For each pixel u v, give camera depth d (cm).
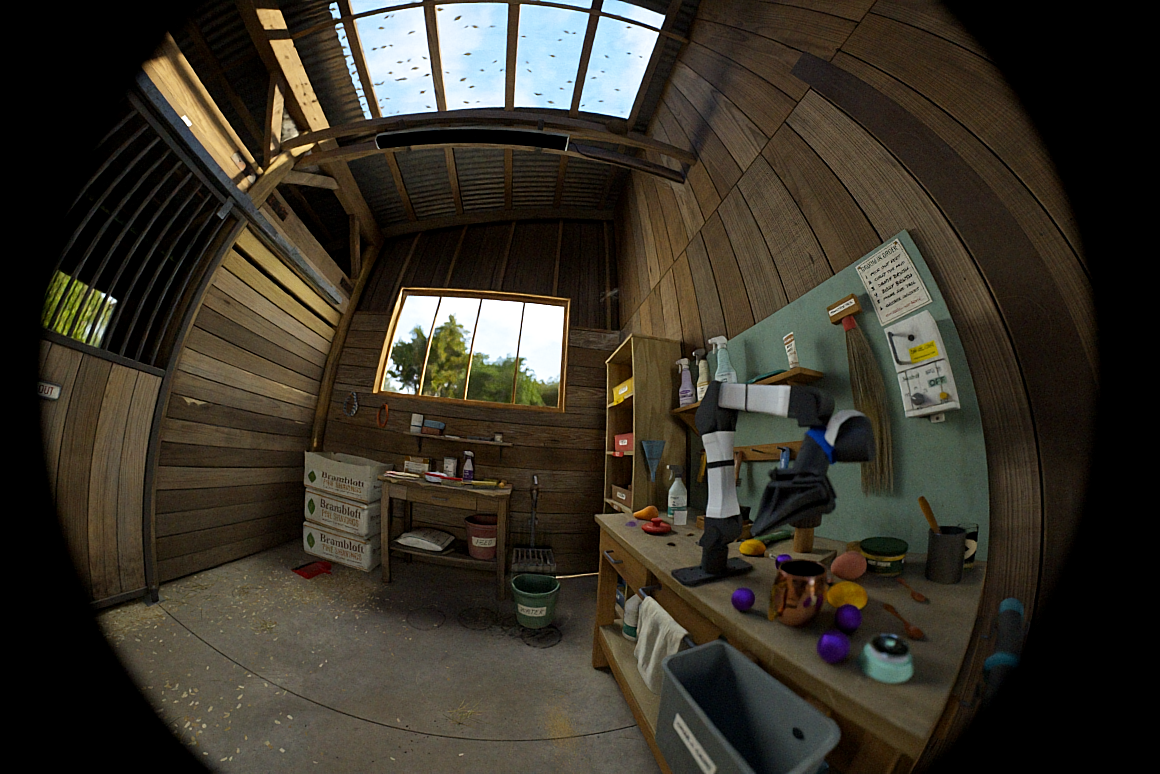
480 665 78.9
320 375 186.3
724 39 66.3
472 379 1431.4
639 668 40.0
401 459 201.4
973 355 17.3
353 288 218.4
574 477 225.8
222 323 78.4
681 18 84.6
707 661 25.8
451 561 185.5
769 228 79.0
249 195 70.5
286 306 133.3
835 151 41.6
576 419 240.2
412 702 47.4
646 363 144.7
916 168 20.5
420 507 193.6
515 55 114.2
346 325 215.1
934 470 23.4
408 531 181.2
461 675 69.7
